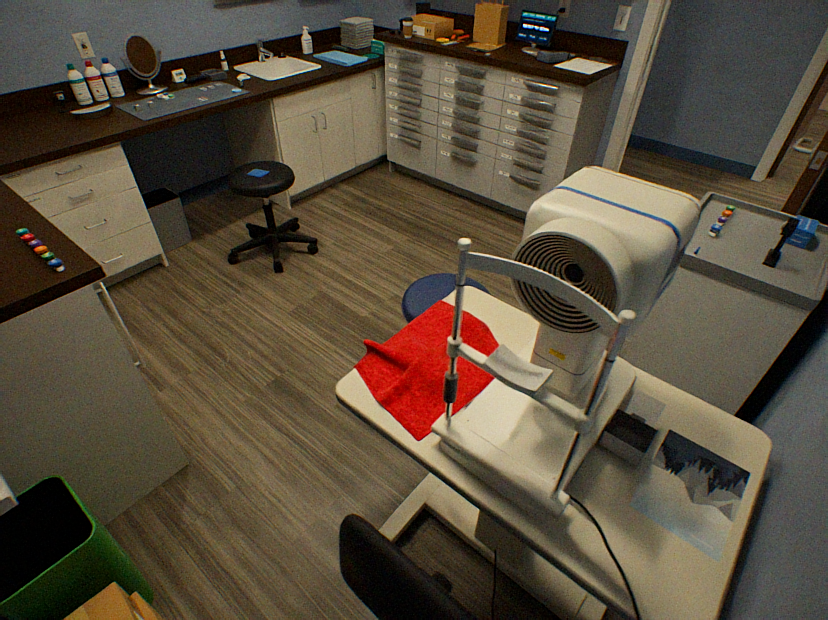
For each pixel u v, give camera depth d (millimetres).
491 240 3037
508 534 1406
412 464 1838
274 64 3217
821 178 2388
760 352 1424
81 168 2181
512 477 924
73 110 2453
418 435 1061
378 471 1813
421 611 753
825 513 709
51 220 2211
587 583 843
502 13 2821
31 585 1087
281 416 1996
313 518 1674
